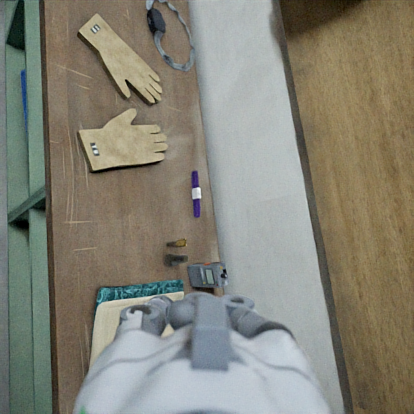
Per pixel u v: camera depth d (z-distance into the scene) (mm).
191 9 965
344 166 573
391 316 509
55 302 480
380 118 528
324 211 601
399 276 501
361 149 551
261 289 736
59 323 478
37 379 681
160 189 700
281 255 695
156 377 96
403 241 498
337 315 577
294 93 678
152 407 86
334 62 592
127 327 155
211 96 886
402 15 506
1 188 1060
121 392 99
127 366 108
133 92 696
